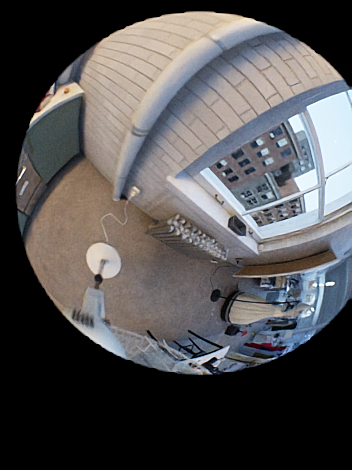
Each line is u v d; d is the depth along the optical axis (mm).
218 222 880
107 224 909
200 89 317
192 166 759
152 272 1032
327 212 688
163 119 450
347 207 469
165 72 203
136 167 748
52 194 448
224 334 978
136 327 454
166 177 733
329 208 742
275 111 362
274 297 3232
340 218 542
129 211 1148
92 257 626
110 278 674
